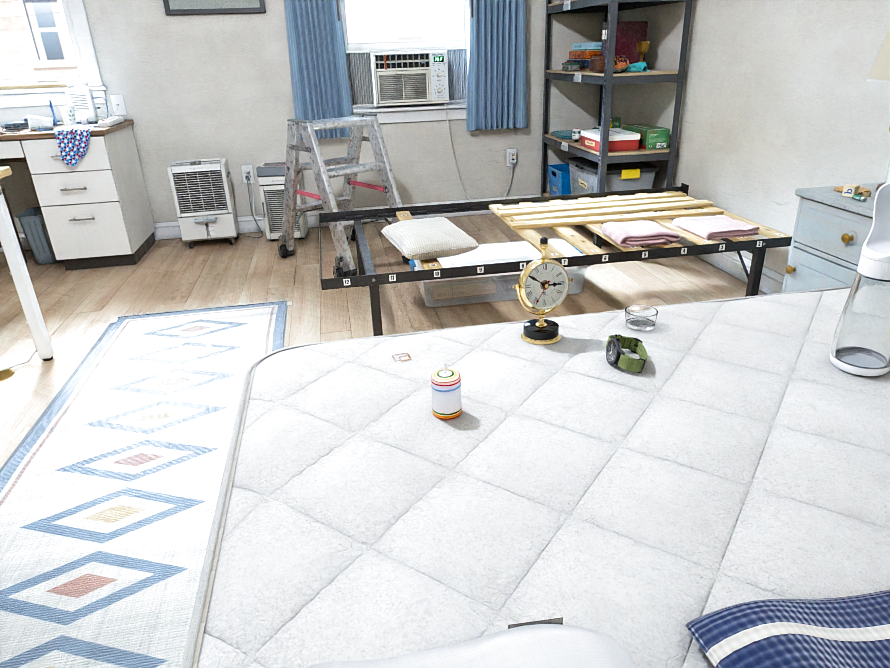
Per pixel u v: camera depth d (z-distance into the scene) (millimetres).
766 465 733
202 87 3817
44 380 2333
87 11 3554
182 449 1883
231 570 615
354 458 766
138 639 1268
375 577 593
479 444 789
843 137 2385
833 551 602
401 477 730
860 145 2313
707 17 3126
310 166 3431
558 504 684
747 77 2883
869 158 2281
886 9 2148
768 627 487
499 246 3186
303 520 670
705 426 804
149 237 3942
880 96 2208
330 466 754
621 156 3425
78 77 3746
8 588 1401
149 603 1350
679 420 820
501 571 596
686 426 806
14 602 1364
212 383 2261
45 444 1931
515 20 3896
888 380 898
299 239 4012
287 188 3442
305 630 541
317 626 544
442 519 662
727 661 472
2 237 2270
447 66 3992
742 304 1173
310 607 565
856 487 687
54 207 3371
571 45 4127
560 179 4107
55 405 2150
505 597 570
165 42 3687
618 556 607
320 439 808
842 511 658
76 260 3557
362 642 526
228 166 4025
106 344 2602
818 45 2456
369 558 619
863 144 2300
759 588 570
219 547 657
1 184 3521
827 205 1944
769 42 2719
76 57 3704
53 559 1482
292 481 734
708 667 498
